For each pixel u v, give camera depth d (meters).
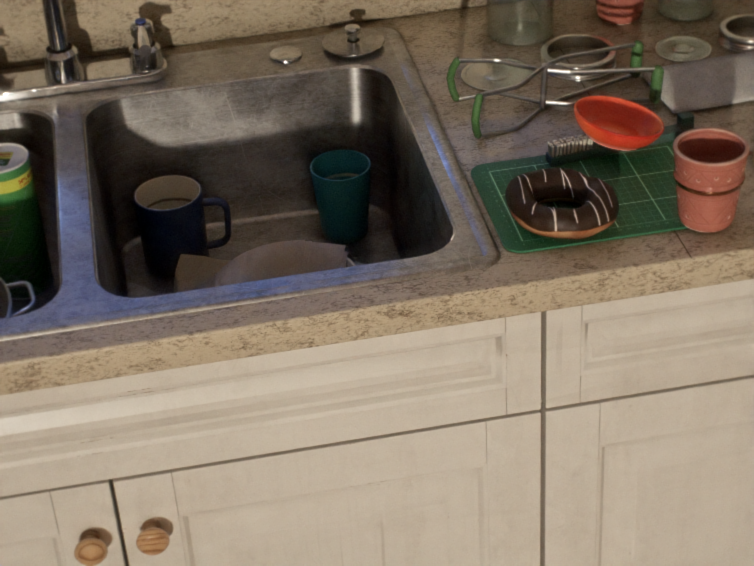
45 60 1.959
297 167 2.053
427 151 1.817
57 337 1.570
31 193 1.899
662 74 1.858
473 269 1.627
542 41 2.027
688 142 1.653
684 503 1.854
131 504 1.703
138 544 1.698
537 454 1.770
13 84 1.971
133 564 1.750
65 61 1.954
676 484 1.835
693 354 1.734
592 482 1.808
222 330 1.567
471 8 2.114
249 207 2.069
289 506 1.755
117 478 1.687
